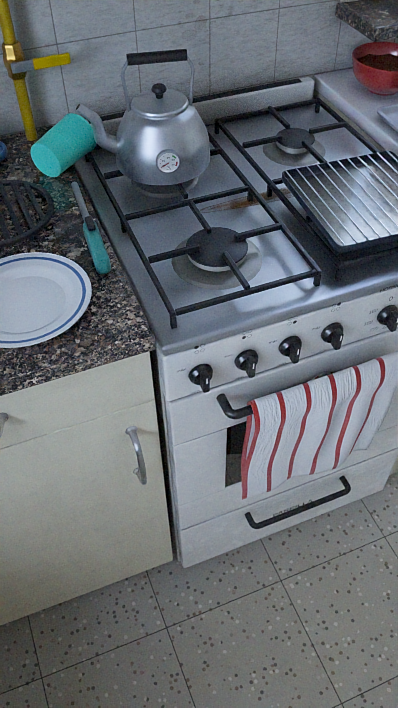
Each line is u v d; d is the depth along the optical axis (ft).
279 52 4.169
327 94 4.293
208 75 4.094
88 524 3.816
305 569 4.987
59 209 3.308
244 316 2.932
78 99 3.874
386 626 4.677
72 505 3.587
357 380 3.298
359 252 3.243
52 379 2.632
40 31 3.500
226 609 4.779
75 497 3.538
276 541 5.151
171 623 4.711
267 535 4.882
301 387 3.226
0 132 3.831
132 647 4.594
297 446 3.532
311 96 4.277
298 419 3.307
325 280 3.098
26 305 2.791
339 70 4.432
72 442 3.155
